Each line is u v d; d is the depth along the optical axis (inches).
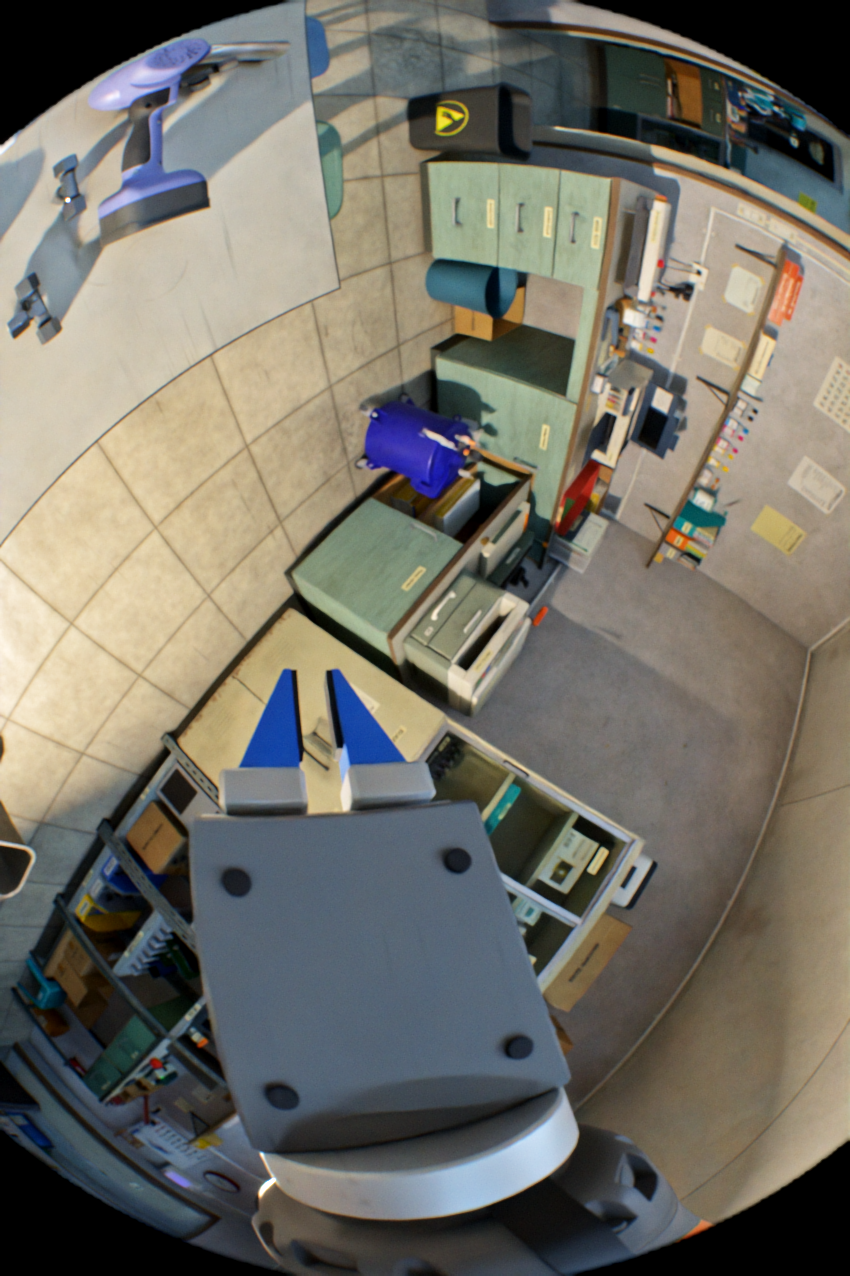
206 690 67.63
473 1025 2.43
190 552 50.93
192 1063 37.82
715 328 48.14
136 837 55.96
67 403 9.17
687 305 48.12
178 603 53.43
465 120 22.23
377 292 48.69
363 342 53.82
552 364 63.10
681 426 69.52
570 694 81.93
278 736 4.45
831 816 47.04
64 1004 45.60
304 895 2.97
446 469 64.63
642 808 70.81
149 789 58.24
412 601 63.72
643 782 73.05
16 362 6.36
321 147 14.18
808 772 62.11
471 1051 2.24
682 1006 48.69
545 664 85.01
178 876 66.96
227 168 6.78
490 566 75.76
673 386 63.74
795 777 66.21
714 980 47.18
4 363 5.95
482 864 3.60
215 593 59.05
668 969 55.01
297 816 3.50
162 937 48.50
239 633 68.57
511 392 62.32
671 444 65.67
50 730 40.31
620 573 94.20
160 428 36.94
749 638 85.15
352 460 69.25
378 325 53.65
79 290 6.64
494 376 61.49
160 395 34.36
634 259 34.73
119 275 7.49
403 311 55.38
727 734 75.56
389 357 60.34
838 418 41.88
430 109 21.58
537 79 21.17
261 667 67.13
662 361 60.99
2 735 32.68
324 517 71.87
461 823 3.87
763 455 60.50
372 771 4.36
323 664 66.98
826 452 48.81
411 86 18.07
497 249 41.08
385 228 40.27
